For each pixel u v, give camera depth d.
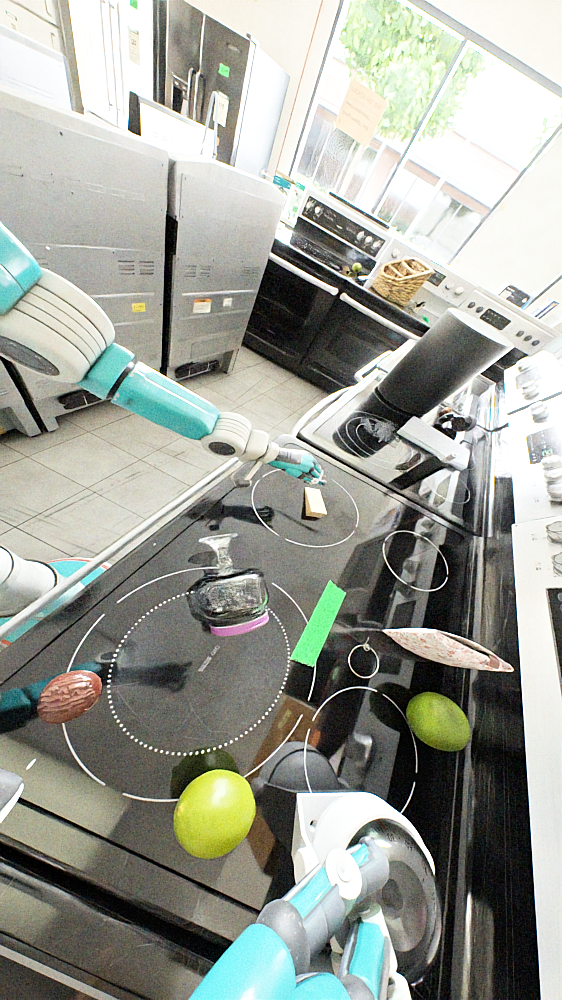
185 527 0.427
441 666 0.443
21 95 0.617
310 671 0.371
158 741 0.283
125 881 0.228
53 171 0.729
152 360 1.520
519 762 0.337
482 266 3.286
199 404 0.329
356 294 1.940
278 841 0.272
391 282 1.879
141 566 0.374
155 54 2.560
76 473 1.325
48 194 0.754
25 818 0.229
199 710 0.308
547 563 0.476
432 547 0.601
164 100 2.835
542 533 0.530
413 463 0.779
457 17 2.246
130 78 2.711
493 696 0.408
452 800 0.341
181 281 1.249
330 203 2.001
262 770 0.298
